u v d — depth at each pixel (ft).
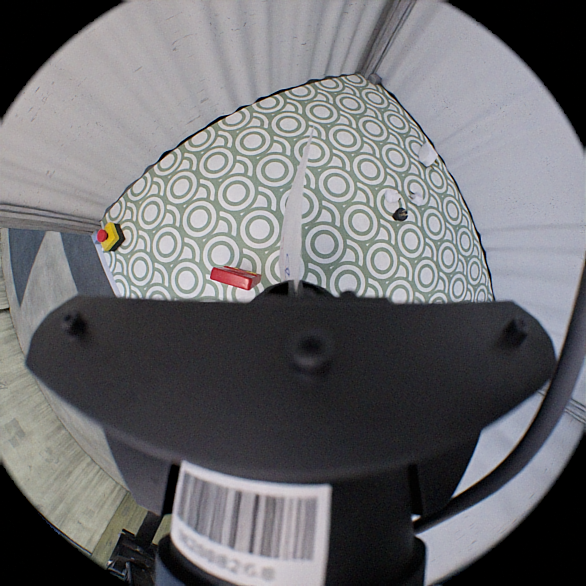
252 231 1.660
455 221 1.666
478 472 0.927
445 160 1.544
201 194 1.604
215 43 0.590
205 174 1.579
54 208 0.877
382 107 1.484
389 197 1.549
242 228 1.655
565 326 0.583
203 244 1.664
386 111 1.492
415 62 0.802
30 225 0.642
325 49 0.949
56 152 0.529
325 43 0.864
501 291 1.619
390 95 1.449
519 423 0.934
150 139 1.235
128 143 1.060
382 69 1.199
